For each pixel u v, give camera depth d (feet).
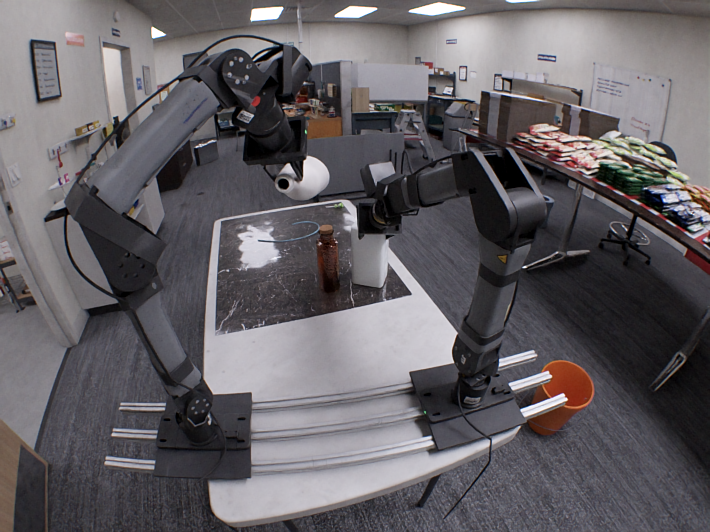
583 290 6.859
